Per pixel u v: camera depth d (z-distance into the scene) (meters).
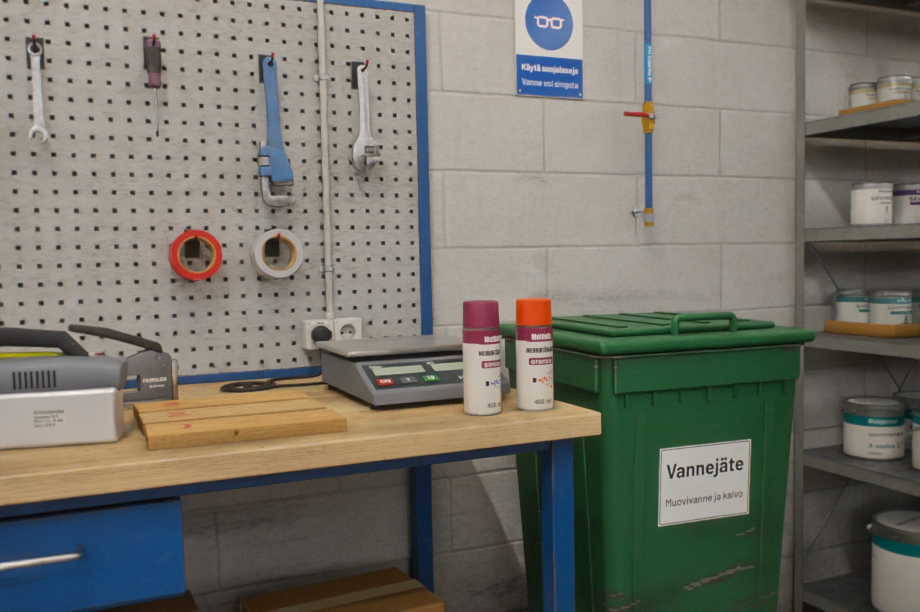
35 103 1.784
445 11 2.224
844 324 2.621
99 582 1.242
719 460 1.791
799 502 2.720
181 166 1.950
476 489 2.329
